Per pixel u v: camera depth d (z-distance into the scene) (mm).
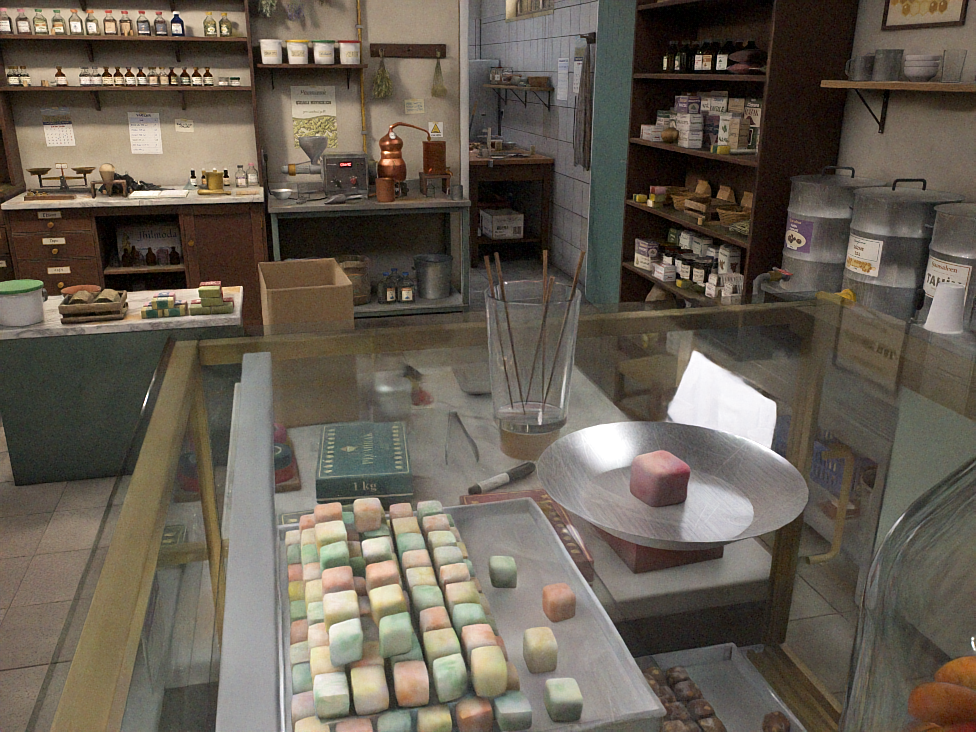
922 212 2611
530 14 7040
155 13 4733
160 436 654
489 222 6976
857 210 2762
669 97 4440
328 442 1341
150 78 4687
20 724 2080
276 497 1296
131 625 403
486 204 7292
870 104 3165
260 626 401
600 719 605
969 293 2367
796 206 3076
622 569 1113
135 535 516
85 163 4896
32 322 3142
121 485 3271
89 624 401
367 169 4918
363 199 4931
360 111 5164
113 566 447
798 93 3236
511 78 7304
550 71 6692
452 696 609
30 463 3247
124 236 4782
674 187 4504
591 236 5723
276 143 5108
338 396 1555
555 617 736
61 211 4423
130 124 4884
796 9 3126
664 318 911
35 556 2794
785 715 973
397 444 1335
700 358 3387
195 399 818
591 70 5840
